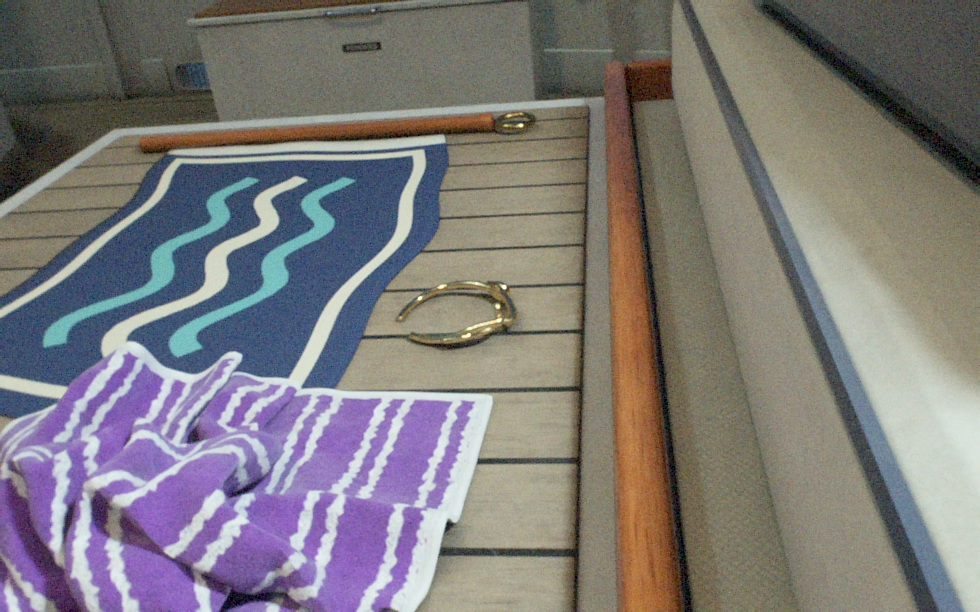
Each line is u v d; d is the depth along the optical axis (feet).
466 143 2.398
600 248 1.775
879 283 0.762
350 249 1.847
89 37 11.110
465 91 7.703
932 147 1.012
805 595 0.786
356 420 1.295
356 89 7.803
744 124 1.232
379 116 2.770
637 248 1.473
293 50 7.679
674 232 1.769
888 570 0.557
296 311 1.625
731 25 1.671
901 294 0.738
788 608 0.929
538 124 2.482
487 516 1.099
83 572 0.921
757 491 1.089
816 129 1.104
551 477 1.151
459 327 1.520
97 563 0.927
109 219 2.146
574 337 1.453
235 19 7.545
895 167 0.971
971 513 0.528
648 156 2.167
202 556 0.920
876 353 0.692
